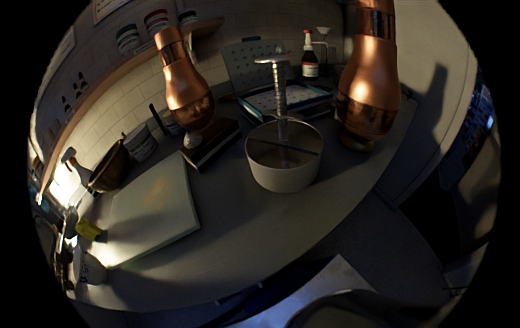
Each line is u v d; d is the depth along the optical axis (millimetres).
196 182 219
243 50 281
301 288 189
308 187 183
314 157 153
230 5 274
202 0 212
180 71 201
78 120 146
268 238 145
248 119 322
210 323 220
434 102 275
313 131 188
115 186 240
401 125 252
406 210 779
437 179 795
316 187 181
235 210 176
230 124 251
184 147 227
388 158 189
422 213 677
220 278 116
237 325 140
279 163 155
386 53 84
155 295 87
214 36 350
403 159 644
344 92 161
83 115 167
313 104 266
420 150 486
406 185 665
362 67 118
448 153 824
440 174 808
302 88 337
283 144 172
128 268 106
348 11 385
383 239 711
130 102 321
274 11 354
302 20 424
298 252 128
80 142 203
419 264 399
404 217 746
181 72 203
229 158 248
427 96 306
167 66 183
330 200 164
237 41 406
